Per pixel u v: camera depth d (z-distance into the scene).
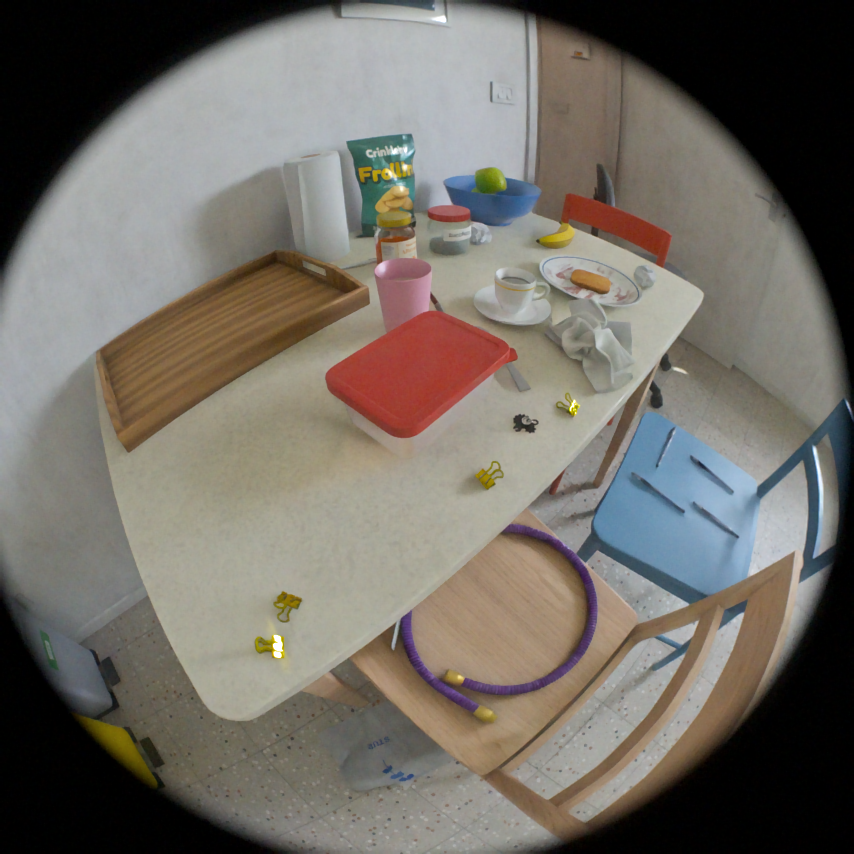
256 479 0.396
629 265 0.735
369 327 0.566
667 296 0.648
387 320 0.526
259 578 0.324
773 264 1.173
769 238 1.055
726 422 1.408
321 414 0.454
